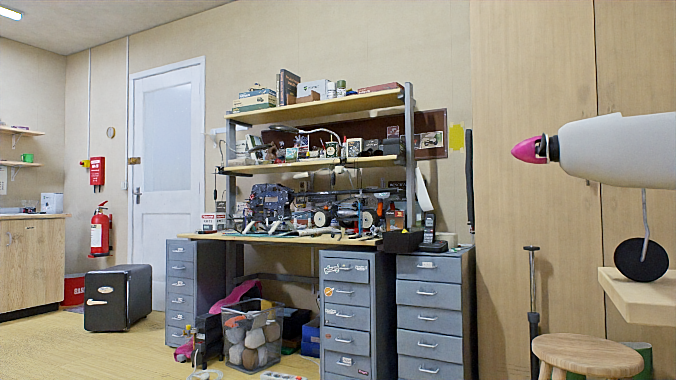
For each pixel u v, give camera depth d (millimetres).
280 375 2001
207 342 2185
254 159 2627
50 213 3482
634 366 1075
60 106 4081
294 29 2795
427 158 2310
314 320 2492
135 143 3574
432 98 2320
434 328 1644
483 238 1816
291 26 2807
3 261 3058
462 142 2232
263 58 2916
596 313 1600
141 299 3035
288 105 2349
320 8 2699
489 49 1828
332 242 1765
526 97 1747
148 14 3257
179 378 2052
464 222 2215
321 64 2682
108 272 2812
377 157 1997
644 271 482
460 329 1596
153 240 3428
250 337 2076
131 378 2060
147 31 3541
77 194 3969
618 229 1580
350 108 2363
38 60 3914
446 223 2261
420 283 1665
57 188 4034
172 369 2167
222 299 2478
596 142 486
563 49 1684
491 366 1783
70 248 3998
